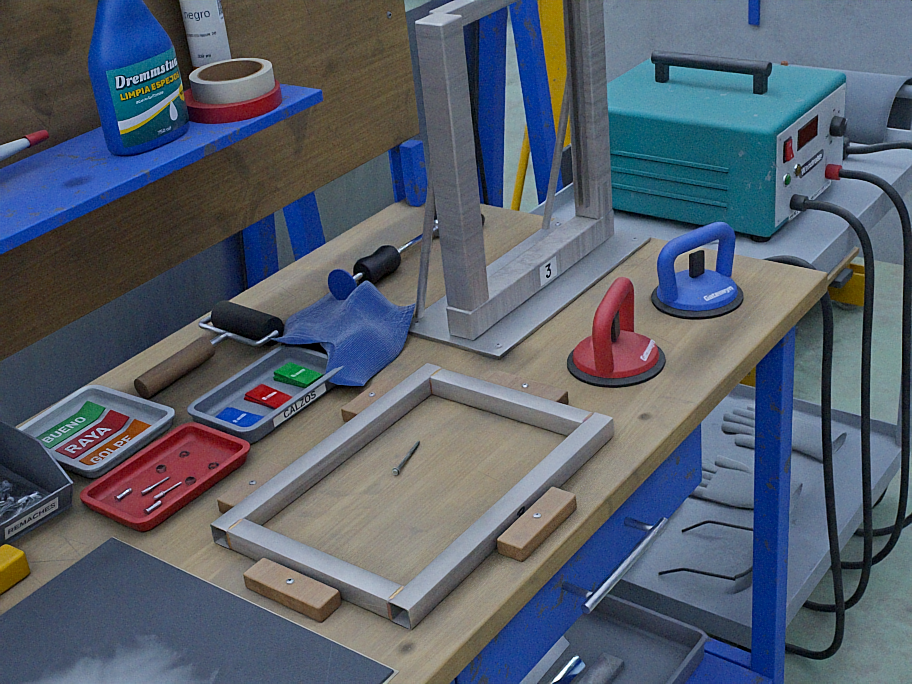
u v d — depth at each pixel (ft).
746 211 6.707
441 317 5.536
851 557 8.416
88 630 3.978
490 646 4.121
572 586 4.414
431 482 4.509
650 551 7.914
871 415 9.820
